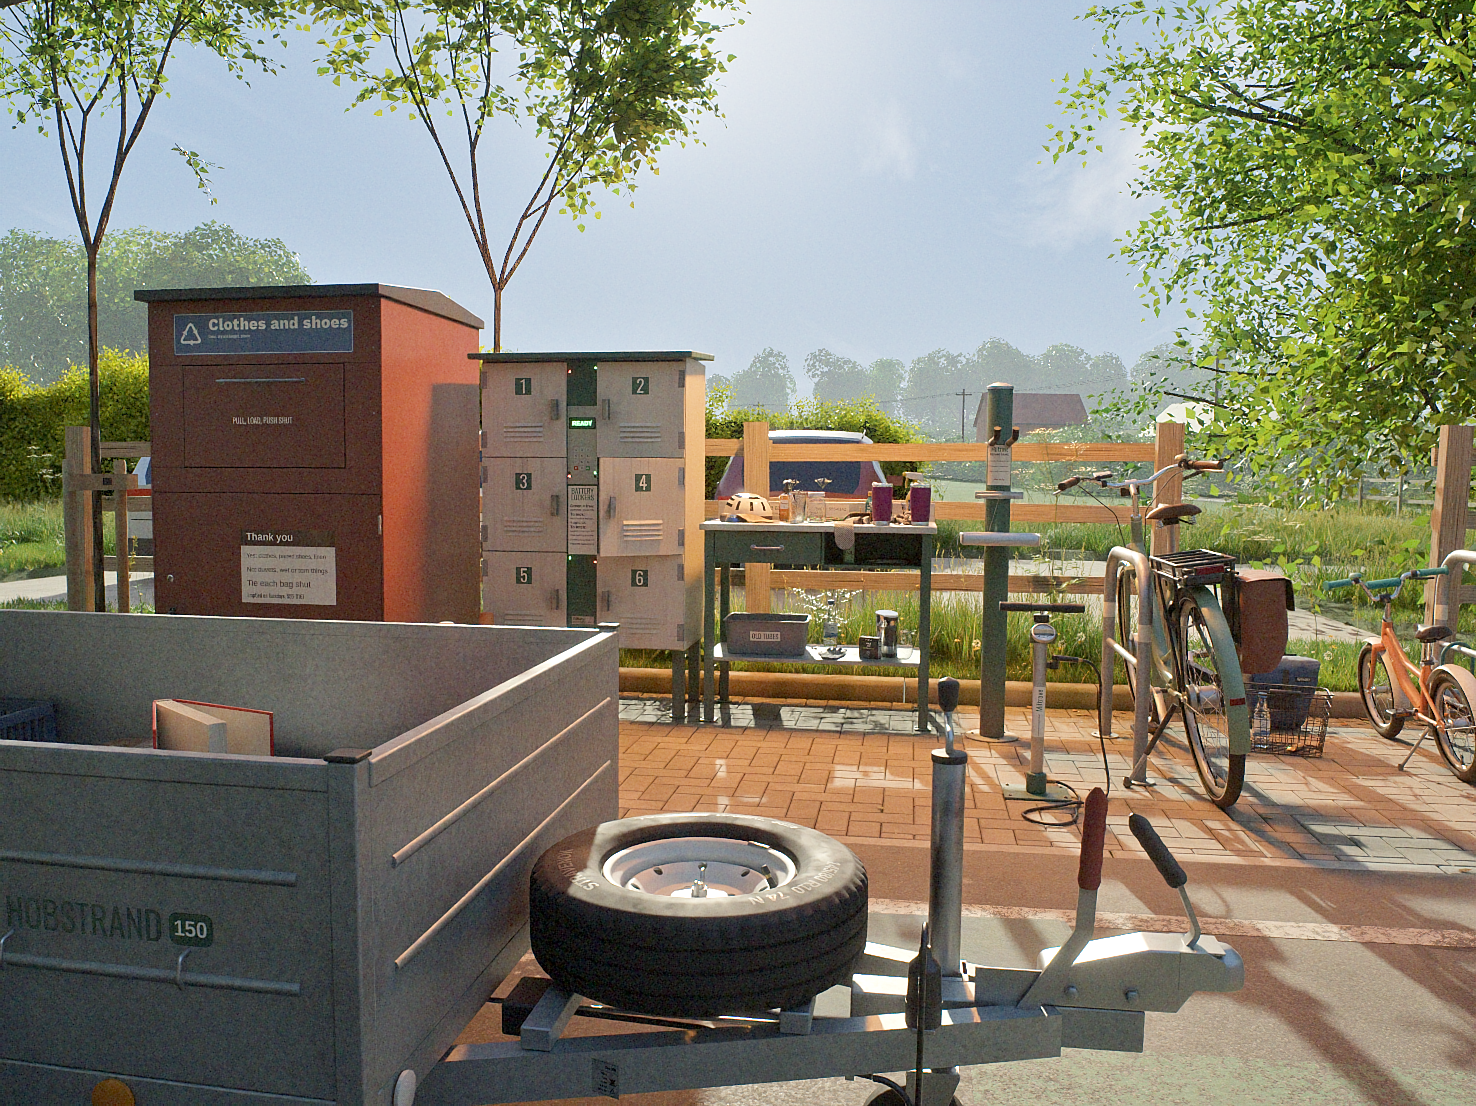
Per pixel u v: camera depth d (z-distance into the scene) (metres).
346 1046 1.164
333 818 1.148
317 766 1.150
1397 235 7.510
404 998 1.259
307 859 1.163
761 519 5.005
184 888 1.189
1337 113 8.279
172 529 4.668
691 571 5.077
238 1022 1.190
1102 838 1.491
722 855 1.749
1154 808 3.671
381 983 1.202
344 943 1.156
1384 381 7.616
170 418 4.634
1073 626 5.951
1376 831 3.421
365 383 4.486
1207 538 14.875
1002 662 4.609
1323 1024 2.195
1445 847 3.267
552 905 1.497
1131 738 4.655
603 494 4.712
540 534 5.000
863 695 5.402
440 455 5.053
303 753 2.275
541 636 2.176
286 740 2.279
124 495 5.774
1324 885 2.960
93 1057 1.223
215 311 4.569
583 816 1.959
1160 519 3.835
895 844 3.298
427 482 4.923
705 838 1.772
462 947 1.426
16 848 1.220
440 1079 1.382
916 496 4.727
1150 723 4.072
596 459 4.957
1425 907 2.800
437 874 1.345
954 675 5.603
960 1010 1.528
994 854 3.212
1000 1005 1.543
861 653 4.899
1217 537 14.267
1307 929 2.665
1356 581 4.510
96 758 1.191
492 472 5.021
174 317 4.600
